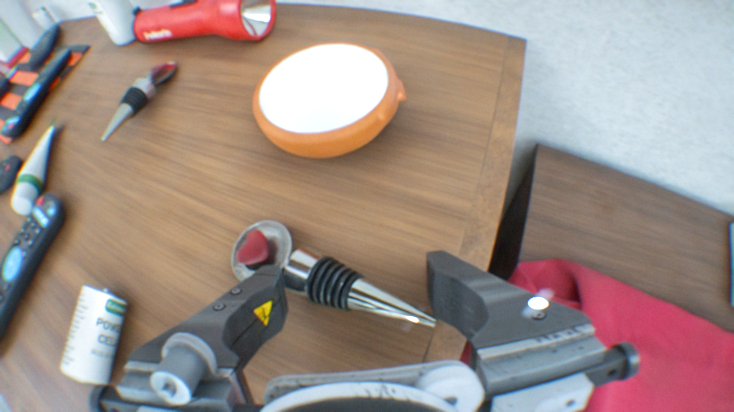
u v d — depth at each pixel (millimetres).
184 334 88
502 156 213
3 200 258
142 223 219
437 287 149
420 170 215
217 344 103
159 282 195
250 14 297
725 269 251
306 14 320
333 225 203
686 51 194
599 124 310
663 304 244
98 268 204
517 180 454
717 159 252
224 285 191
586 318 93
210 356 88
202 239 207
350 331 172
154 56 328
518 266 281
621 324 247
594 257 288
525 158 410
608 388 212
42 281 203
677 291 254
